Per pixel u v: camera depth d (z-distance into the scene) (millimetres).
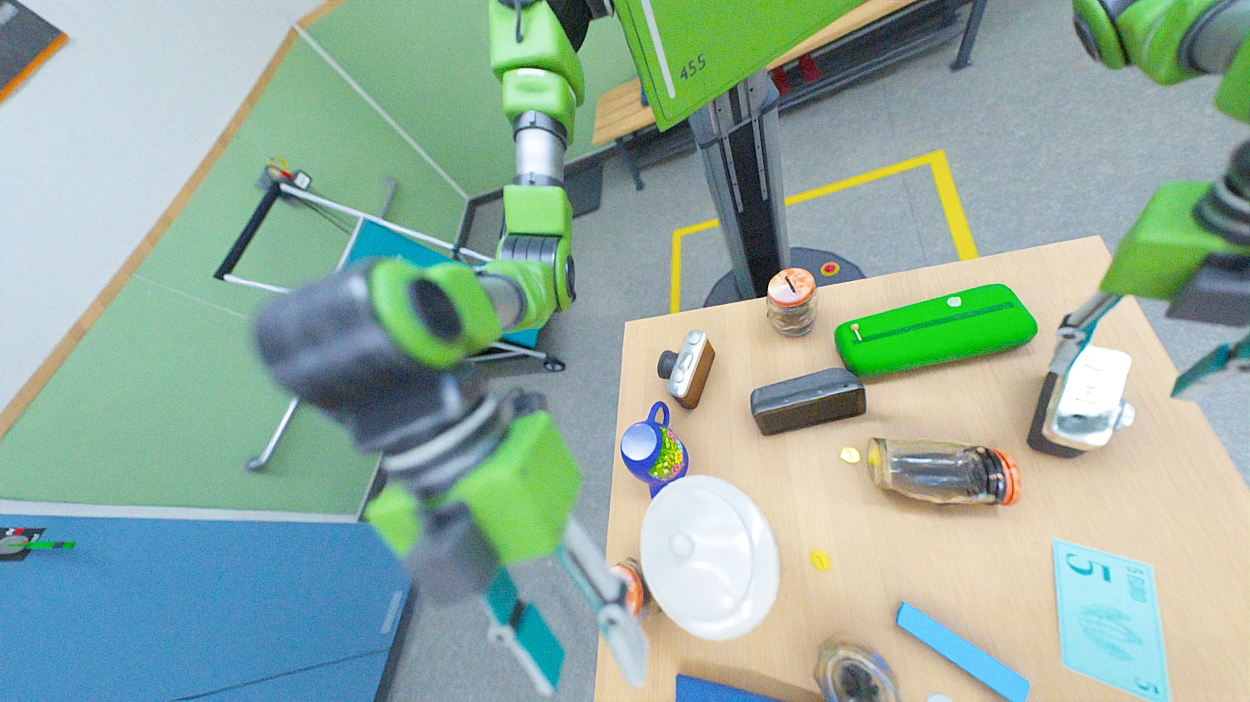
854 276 1262
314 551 1406
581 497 1623
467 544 206
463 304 246
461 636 1606
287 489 1792
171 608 1141
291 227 1927
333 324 177
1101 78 1483
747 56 541
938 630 476
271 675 1301
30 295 1347
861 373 602
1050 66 1572
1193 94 1356
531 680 1429
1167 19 370
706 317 796
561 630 1449
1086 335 414
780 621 552
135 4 1646
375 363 183
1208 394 1073
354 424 209
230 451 1656
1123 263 331
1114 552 471
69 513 1358
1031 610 475
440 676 1578
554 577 1537
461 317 222
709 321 789
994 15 1758
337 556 1462
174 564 1149
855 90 1902
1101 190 1340
